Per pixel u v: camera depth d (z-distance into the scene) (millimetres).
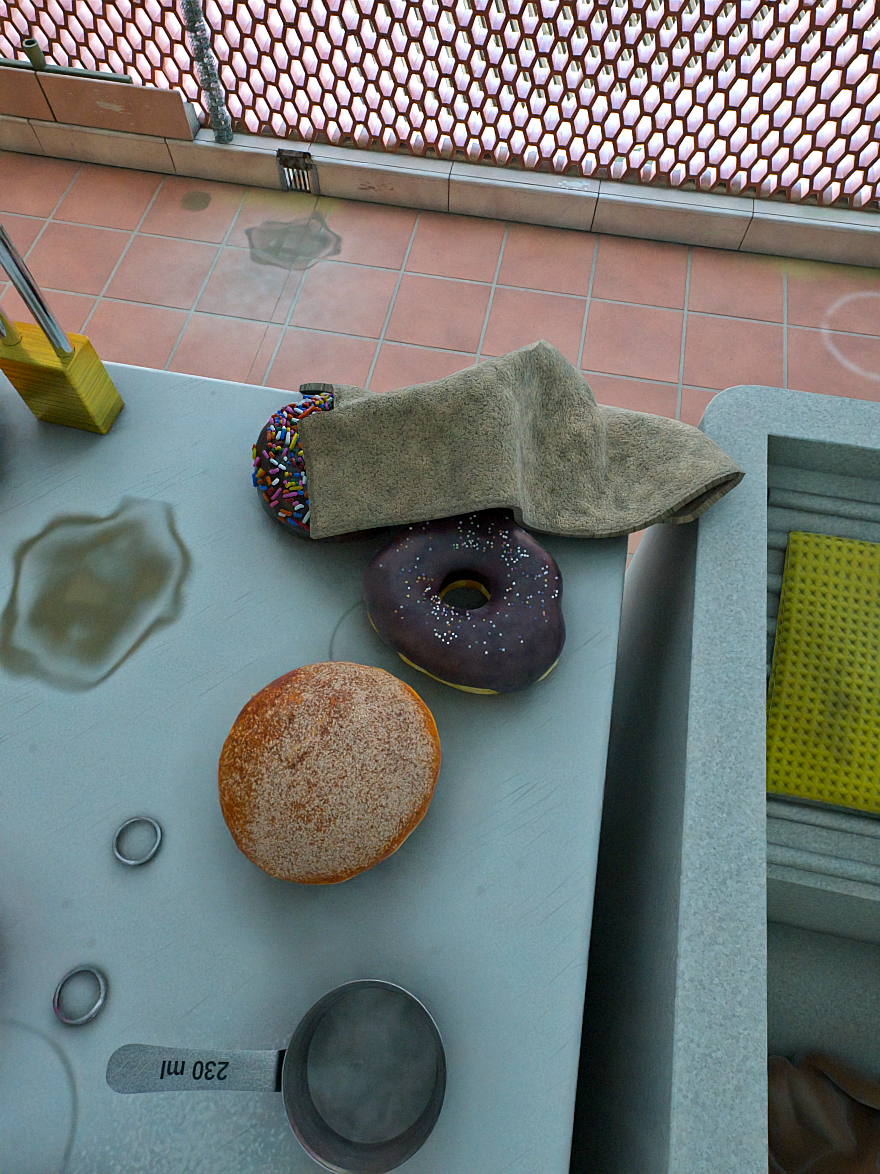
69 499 414
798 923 554
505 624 342
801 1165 494
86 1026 303
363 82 1645
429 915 320
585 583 391
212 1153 284
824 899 449
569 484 393
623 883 421
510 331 1613
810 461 434
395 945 315
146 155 1806
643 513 390
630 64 1506
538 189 1680
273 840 287
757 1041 292
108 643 375
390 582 350
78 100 1719
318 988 308
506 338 1604
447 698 363
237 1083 263
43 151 1856
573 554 398
